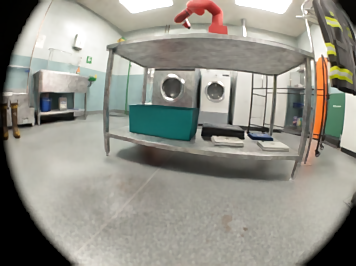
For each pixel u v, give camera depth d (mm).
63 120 1893
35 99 1371
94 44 2712
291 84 2973
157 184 697
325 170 714
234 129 1083
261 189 657
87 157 834
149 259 238
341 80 425
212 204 557
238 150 796
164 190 649
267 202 530
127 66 3873
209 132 1098
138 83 3833
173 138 962
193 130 1050
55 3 1069
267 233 330
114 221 365
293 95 2986
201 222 438
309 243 189
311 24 1839
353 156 770
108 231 306
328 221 234
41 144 747
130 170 803
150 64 1369
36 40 1050
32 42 973
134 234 331
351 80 383
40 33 1081
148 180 726
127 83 3790
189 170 909
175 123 947
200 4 711
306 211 374
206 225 420
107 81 882
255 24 2846
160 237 342
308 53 566
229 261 238
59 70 1870
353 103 851
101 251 208
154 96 2717
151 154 1129
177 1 2363
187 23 1075
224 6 2388
